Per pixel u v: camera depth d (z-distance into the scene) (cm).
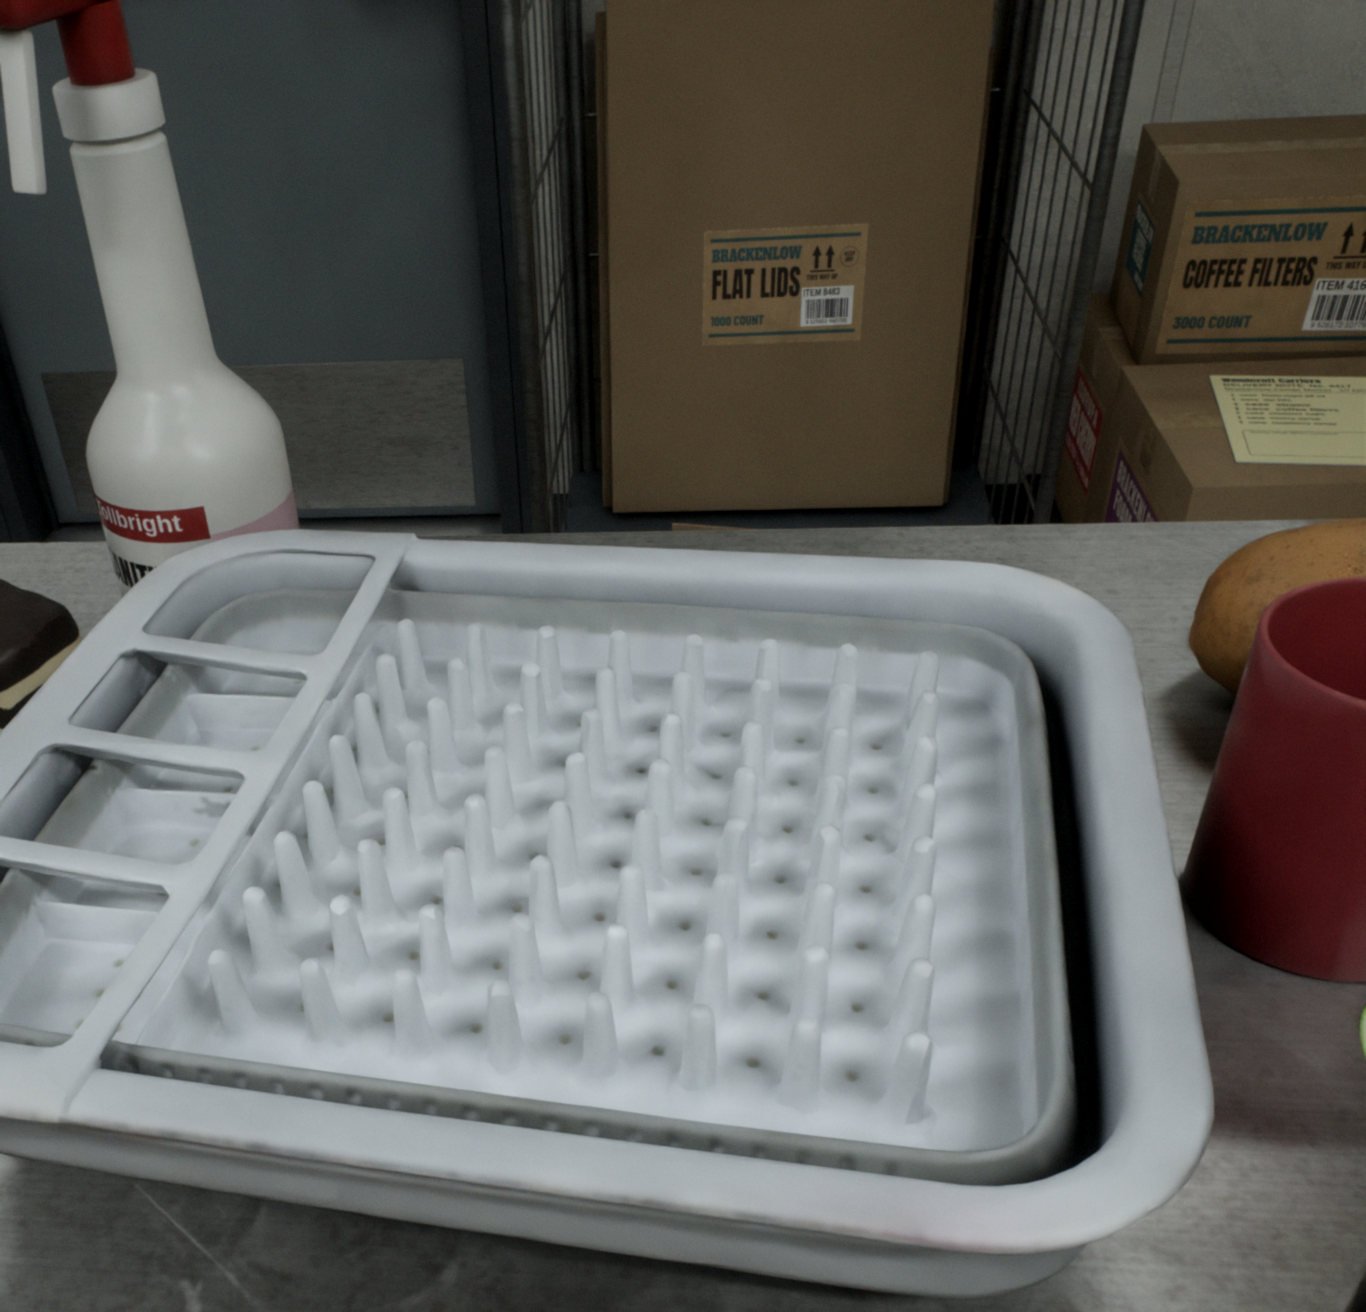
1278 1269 37.4
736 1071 38.8
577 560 55.1
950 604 52.0
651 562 54.5
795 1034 35.9
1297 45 205.6
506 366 248.7
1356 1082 41.9
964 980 41.0
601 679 48.9
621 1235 35.3
